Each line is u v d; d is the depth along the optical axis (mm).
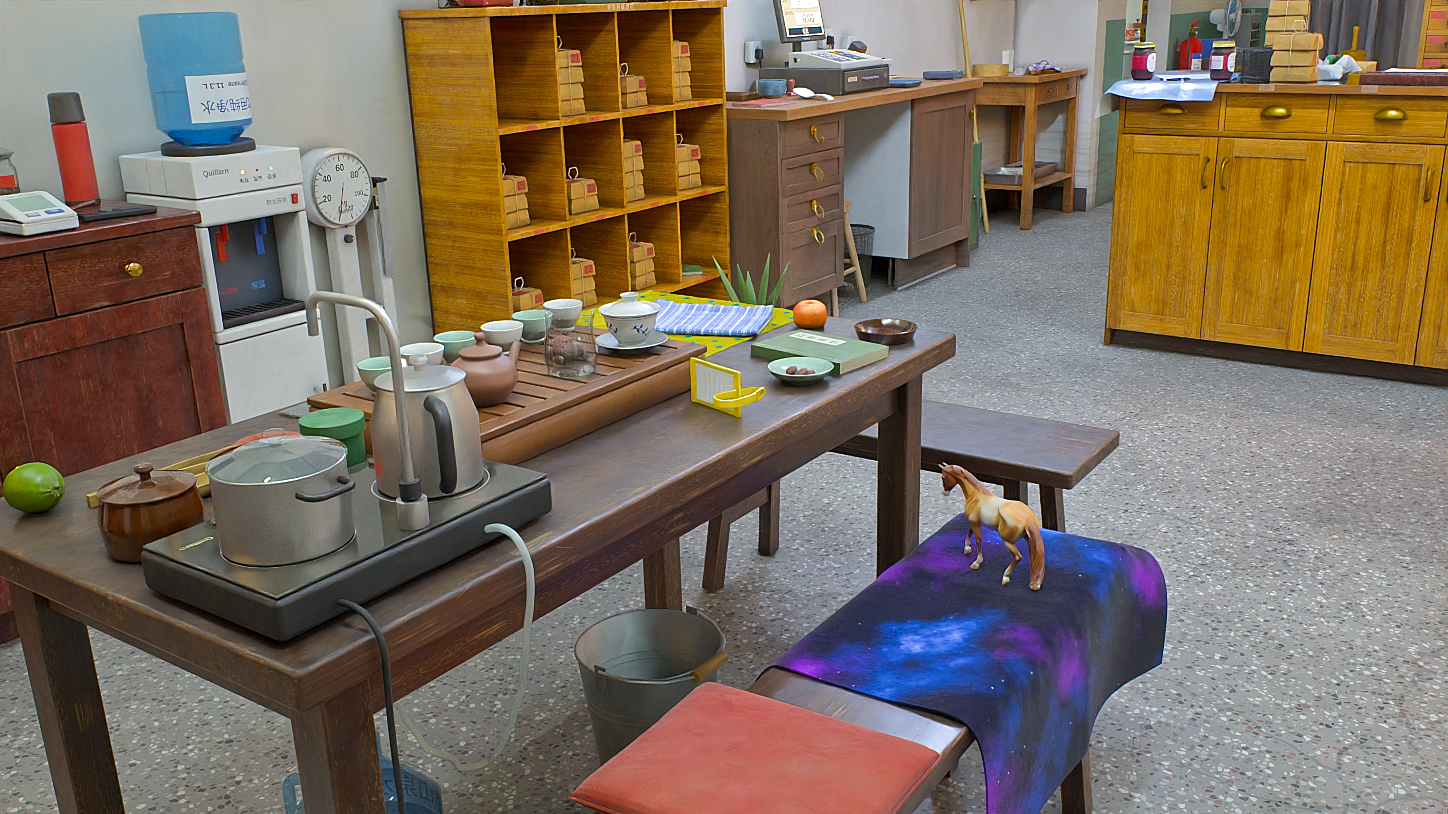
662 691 2072
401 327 4039
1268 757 2217
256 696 1336
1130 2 10761
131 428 2883
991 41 7346
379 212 3774
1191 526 3169
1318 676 2470
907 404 2206
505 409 1678
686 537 3191
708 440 1724
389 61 3837
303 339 3330
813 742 1422
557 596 1529
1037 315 5254
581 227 4445
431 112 3876
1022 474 2363
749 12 5329
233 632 1230
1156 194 4511
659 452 1684
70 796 1647
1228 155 4332
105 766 1667
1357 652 2553
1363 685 2434
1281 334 4391
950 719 1540
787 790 1340
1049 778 1728
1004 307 5402
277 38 3511
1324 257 4245
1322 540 3068
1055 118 7597
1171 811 2080
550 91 3971
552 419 1693
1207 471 3522
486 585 1338
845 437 2072
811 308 2264
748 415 1822
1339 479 3439
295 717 1266
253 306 3295
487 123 3753
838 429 2048
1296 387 4227
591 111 4267
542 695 2483
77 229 2707
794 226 4827
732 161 4781
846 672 1647
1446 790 2113
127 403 2865
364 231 3859
